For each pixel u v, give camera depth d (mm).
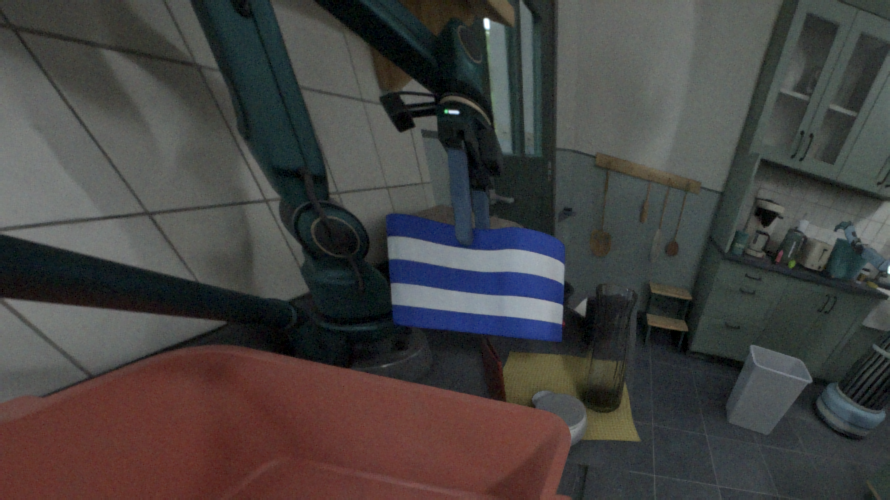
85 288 137
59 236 277
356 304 397
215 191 374
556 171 1873
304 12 436
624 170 2278
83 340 298
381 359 444
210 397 268
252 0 250
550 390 545
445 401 280
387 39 330
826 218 2440
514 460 316
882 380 2046
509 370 562
